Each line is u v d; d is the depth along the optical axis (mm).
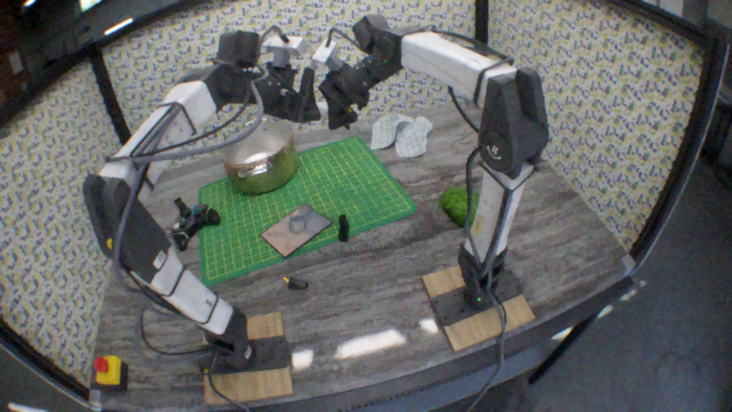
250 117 1175
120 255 311
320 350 639
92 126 813
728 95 1908
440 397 1119
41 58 3210
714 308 1215
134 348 632
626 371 1186
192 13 854
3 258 351
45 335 434
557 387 1243
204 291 465
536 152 422
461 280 716
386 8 1027
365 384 579
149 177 338
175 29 868
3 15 997
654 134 544
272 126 1105
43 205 534
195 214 923
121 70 879
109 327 671
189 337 664
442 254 794
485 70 380
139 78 928
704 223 1759
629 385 1123
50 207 565
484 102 387
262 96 528
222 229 916
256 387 565
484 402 1268
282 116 587
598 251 736
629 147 642
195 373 597
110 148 935
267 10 933
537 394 1243
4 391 1014
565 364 1320
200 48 947
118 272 290
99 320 685
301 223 899
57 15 2976
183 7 800
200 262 832
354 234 862
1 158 367
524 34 920
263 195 1011
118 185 277
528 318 623
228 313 514
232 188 1054
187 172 1169
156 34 852
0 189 364
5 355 1259
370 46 578
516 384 1304
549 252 758
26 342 339
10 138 398
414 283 741
